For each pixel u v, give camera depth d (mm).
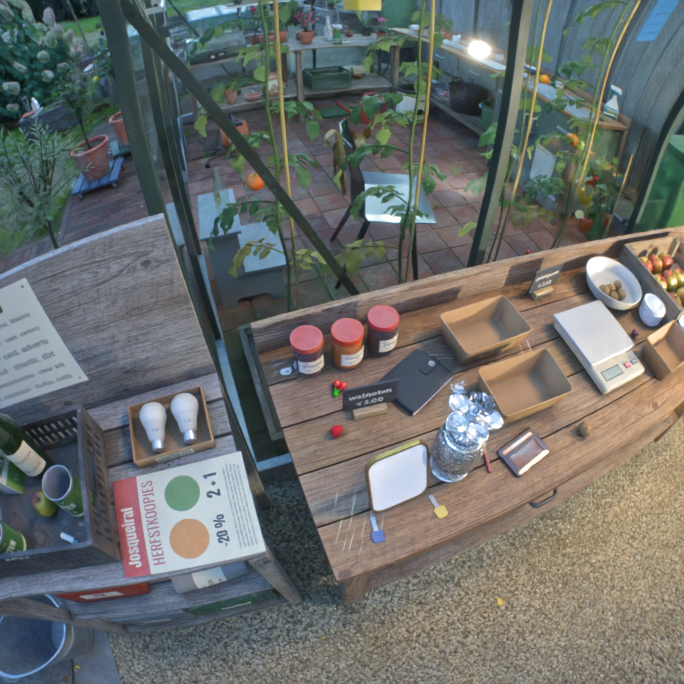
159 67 1529
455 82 3534
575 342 969
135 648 1257
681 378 945
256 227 2344
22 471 788
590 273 1159
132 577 690
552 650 1231
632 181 3017
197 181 3169
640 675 1128
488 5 3580
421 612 1395
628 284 1126
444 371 958
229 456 849
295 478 1743
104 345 795
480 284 1096
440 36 1044
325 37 3411
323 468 847
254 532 755
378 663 1275
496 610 1377
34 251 2760
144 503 782
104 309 733
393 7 4508
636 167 2893
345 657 1296
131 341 816
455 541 1340
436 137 3632
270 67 4770
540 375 954
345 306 988
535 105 1245
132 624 1209
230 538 747
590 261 1139
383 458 708
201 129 1116
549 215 1711
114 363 841
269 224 1584
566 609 1333
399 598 1439
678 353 989
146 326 802
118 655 1225
